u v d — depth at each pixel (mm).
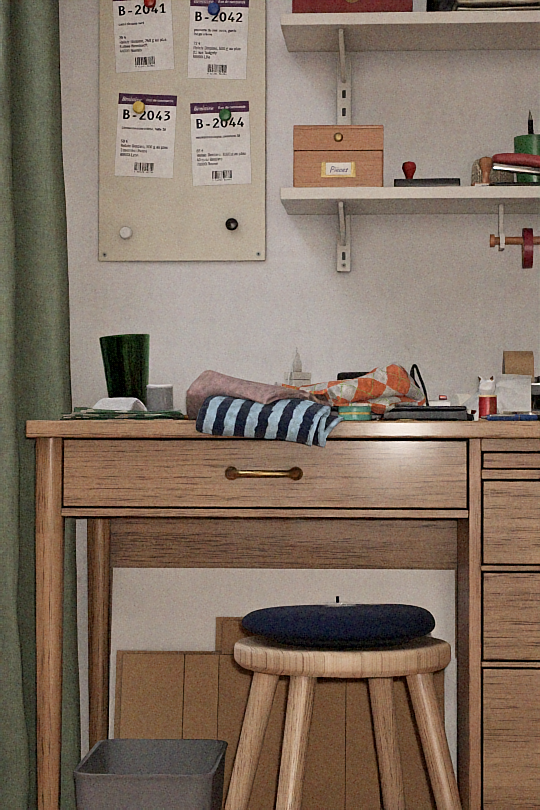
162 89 3448
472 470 2851
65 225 3289
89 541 3379
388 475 2858
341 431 2844
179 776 2874
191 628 3369
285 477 2833
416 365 3343
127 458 2884
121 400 3226
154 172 3446
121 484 2884
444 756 2516
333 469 2864
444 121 3421
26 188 3262
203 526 3393
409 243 3421
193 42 3446
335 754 3284
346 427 2844
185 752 3213
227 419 2816
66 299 3275
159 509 2882
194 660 3345
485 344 3410
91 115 3462
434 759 2514
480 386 2946
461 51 3421
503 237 3217
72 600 3261
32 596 3269
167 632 3370
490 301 3410
